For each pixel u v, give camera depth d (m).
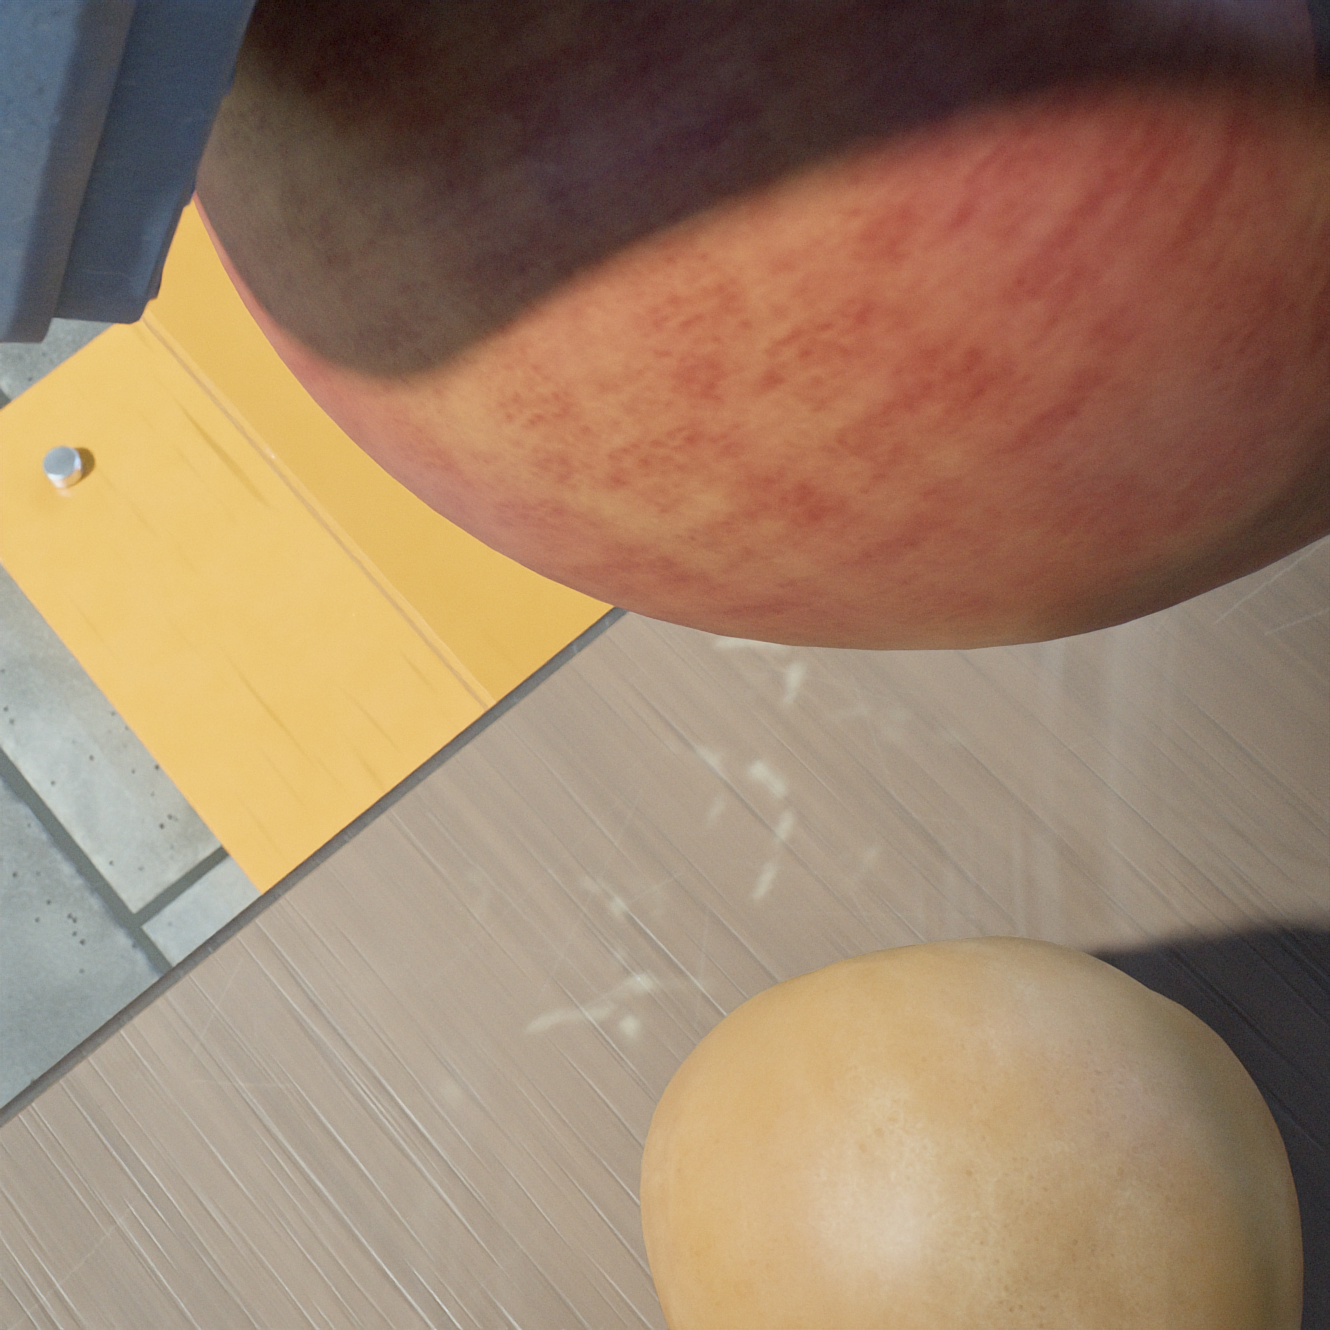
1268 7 0.091
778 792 0.350
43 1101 0.355
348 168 0.103
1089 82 0.088
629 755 0.357
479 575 0.574
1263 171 0.089
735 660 0.359
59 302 0.092
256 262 0.114
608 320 0.097
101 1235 0.346
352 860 0.360
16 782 1.217
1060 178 0.089
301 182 0.106
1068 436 0.095
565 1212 0.333
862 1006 0.273
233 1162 0.346
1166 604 0.111
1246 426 0.096
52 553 1.245
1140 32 0.088
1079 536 0.101
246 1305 0.338
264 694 1.189
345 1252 0.337
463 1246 0.334
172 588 1.223
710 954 0.343
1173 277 0.090
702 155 0.092
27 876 1.192
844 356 0.094
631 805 0.354
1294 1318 0.268
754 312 0.094
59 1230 0.347
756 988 0.339
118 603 1.226
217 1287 0.339
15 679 1.235
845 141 0.089
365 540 0.584
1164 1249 0.256
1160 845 0.335
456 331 0.103
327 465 0.594
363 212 0.103
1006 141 0.088
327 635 1.194
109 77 0.074
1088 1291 0.255
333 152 0.103
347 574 1.205
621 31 0.092
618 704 0.360
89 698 1.222
